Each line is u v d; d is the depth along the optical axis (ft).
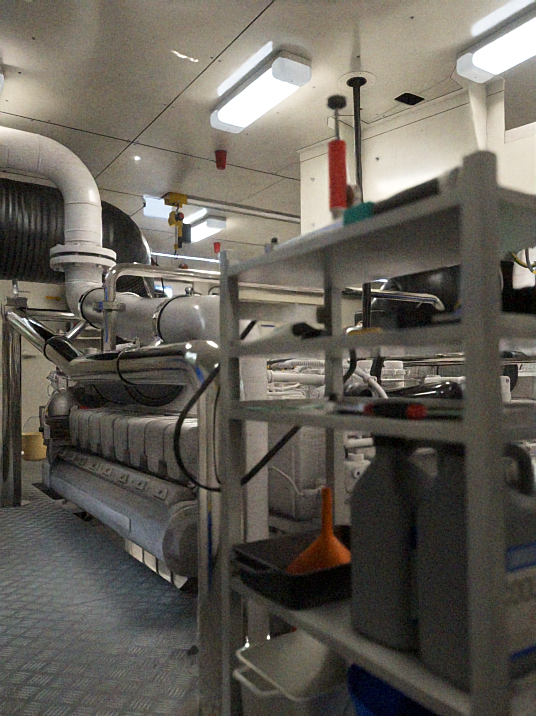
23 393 19.720
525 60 8.621
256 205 15.577
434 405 3.605
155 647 5.502
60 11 7.370
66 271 9.897
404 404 2.601
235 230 18.165
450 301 18.717
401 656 2.699
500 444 2.197
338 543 3.694
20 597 6.818
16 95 9.506
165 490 6.737
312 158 11.746
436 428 2.361
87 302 8.729
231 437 3.821
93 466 8.932
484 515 2.163
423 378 15.219
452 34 7.937
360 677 3.121
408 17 7.550
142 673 5.024
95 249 9.693
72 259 9.568
